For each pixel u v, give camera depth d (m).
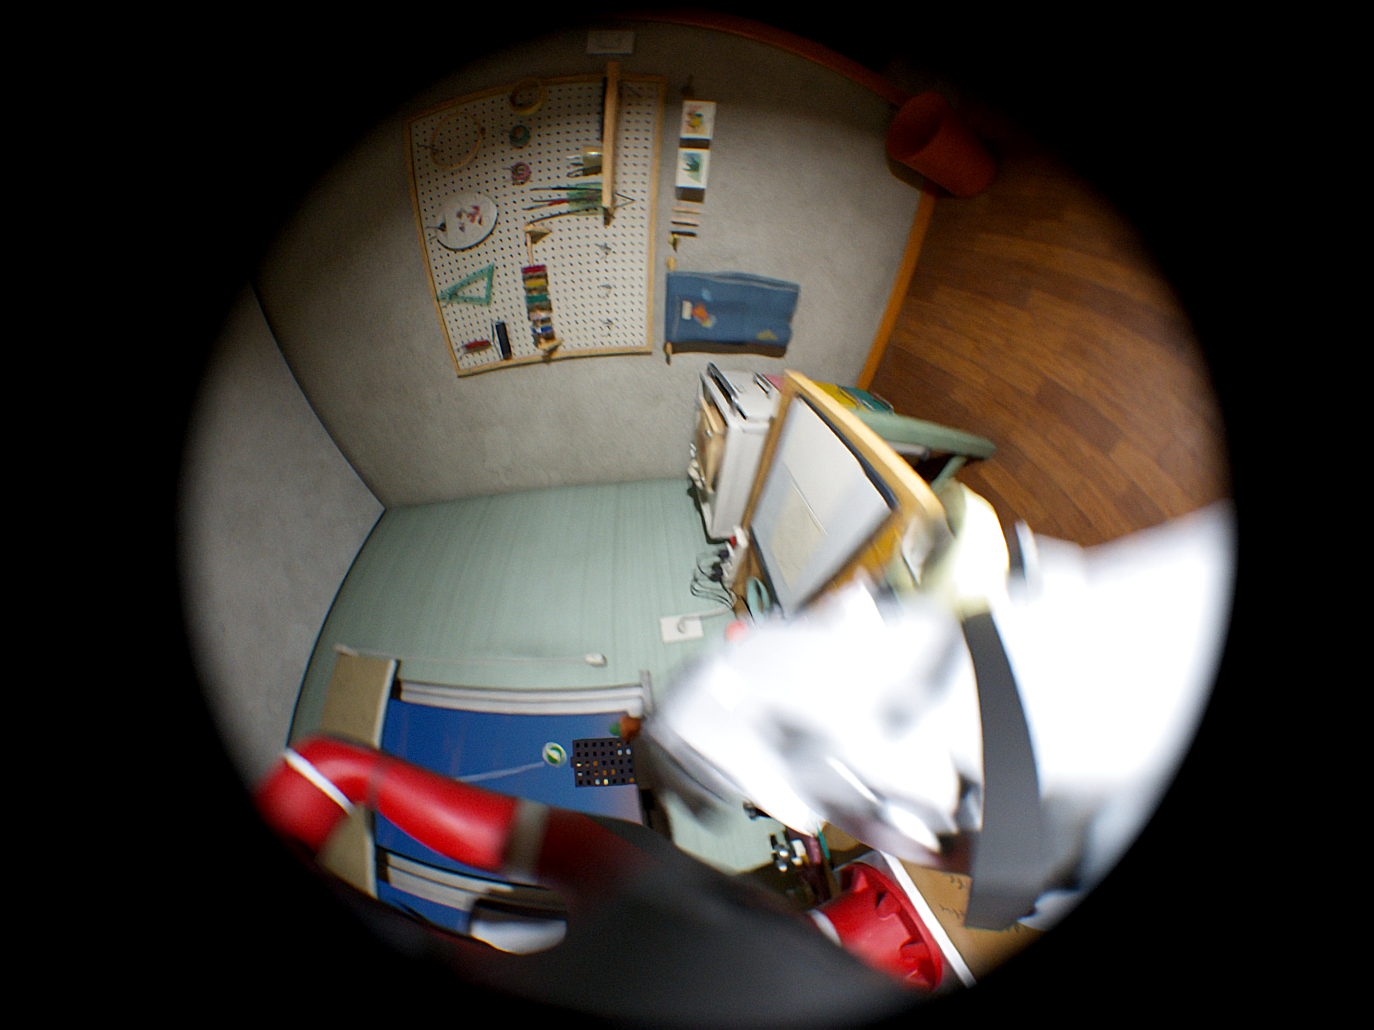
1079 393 0.253
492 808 0.162
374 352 0.440
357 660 0.415
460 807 0.140
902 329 0.734
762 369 0.890
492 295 0.488
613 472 1.130
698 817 0.058
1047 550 0.389
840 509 0.291
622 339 0.706
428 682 0.513
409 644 0.561
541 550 0.890
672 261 0.521
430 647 0.579
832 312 0.735
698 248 0.546
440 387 0.638
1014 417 0.441
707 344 0.790
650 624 0.766
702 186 0.366
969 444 0.481
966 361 0.538
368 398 0.530
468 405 0.727
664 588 0.853
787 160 0.345
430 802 0.124
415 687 0.532
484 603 0.720
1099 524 0.253
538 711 0.613
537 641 0.678
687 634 0.749
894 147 0.248
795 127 0.261
